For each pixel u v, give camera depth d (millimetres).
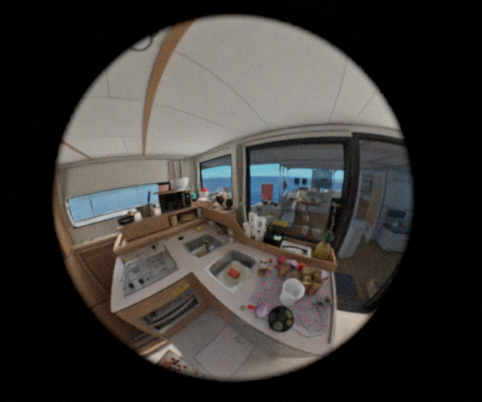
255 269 602
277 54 111
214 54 126
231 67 185
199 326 539
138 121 361
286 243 826
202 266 636
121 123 297
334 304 200
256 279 517
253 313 302
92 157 414
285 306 304
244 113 507
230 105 425
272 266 605
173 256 704
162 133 612
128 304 201
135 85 139
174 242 907
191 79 218
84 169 376
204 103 387
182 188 1209
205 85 264
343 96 163
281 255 681
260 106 425
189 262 663
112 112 187
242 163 1007
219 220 1131
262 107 433
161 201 961
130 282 323
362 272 597
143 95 207
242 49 111
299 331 158
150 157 1088
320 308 221
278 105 393
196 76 208
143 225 778
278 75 200
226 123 635
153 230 868
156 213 1036
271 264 626
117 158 719
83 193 396
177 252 762
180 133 693
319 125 481
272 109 440
